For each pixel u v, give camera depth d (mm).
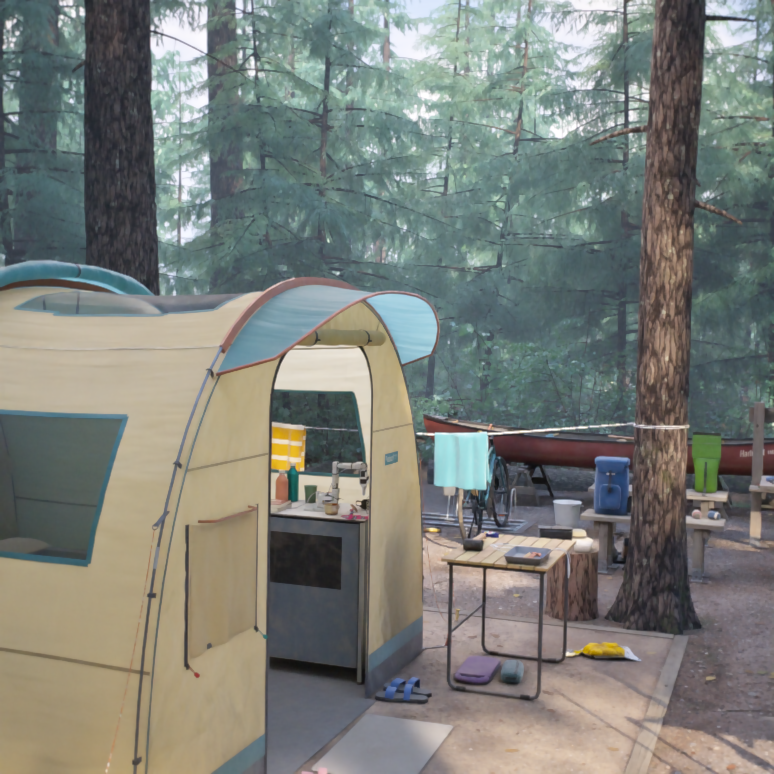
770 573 8519
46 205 14213
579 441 11552
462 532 9056
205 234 18637
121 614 3569
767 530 10500
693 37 6564
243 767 4112
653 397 6737
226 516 3906
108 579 3624
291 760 4545
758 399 15303
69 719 3605
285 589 5687
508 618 6947
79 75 15430
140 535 3614
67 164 16062
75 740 3593
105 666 3558
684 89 6577
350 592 5553
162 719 3562
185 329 4146
